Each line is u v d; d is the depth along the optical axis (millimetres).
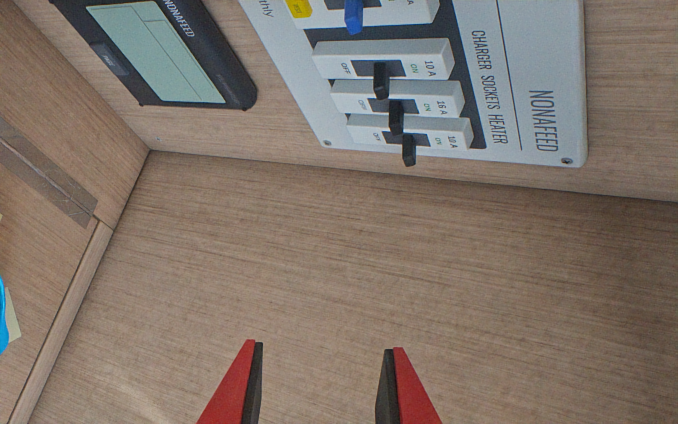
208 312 529
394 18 303
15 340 564
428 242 444
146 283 573
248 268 519
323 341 467
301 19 330
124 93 529
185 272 553
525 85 320
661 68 290
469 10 292
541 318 393
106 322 587
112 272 600
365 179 483
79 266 593
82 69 521
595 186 386
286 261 501
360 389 442
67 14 424
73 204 564
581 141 342
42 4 456
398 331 439
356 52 339
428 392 418
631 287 372
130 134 589
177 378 528
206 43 392
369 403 436
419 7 291
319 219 496
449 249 435
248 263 520
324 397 455
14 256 537
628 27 278
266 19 356
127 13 394
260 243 519
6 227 523
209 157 573
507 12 284
